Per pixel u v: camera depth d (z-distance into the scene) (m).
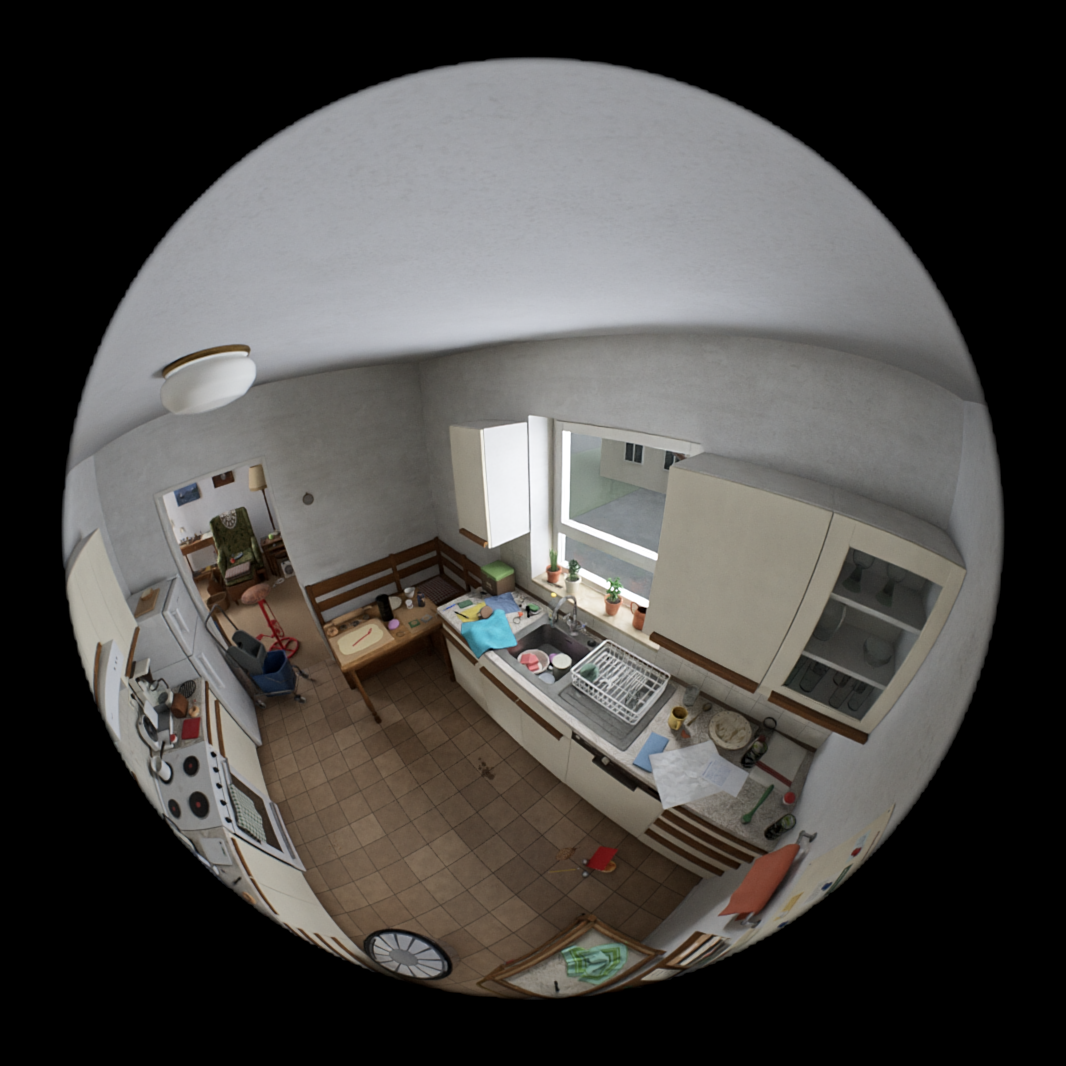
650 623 1.261
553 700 1.578
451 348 1.787
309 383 2.069
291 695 2.387
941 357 0.237
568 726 1.463
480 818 1.648
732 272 0.380
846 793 0.511
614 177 0.187
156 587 1.388
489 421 1.988
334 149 0.097
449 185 0.199
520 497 2.046
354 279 0.414
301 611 3.504
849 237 0.136
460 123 0.107
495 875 1.286
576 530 2.136
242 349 0.597
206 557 3.948
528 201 0.244
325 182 0.139
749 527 0.869
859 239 0.126
